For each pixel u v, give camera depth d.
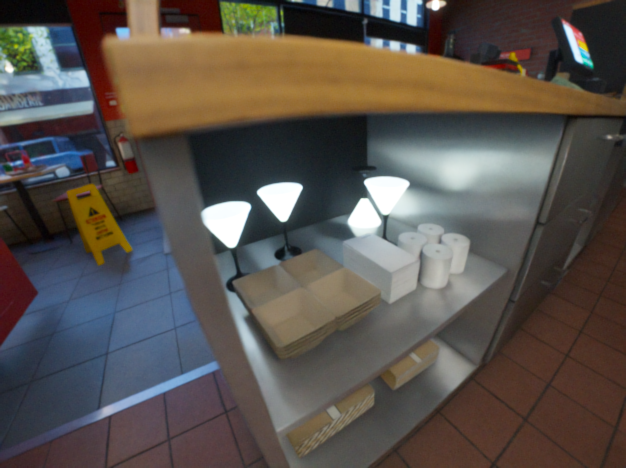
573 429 0.635
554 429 0.645
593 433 0.616
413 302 0.529
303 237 0.840
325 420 0.587
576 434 0.623
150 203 3.010
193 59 0.093
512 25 3.375
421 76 0.158
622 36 1.324
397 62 0.144
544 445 0.614
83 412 0.786
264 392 0.370
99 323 1.211
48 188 2.366
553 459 0.580
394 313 0.506
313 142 0.811
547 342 0.923
